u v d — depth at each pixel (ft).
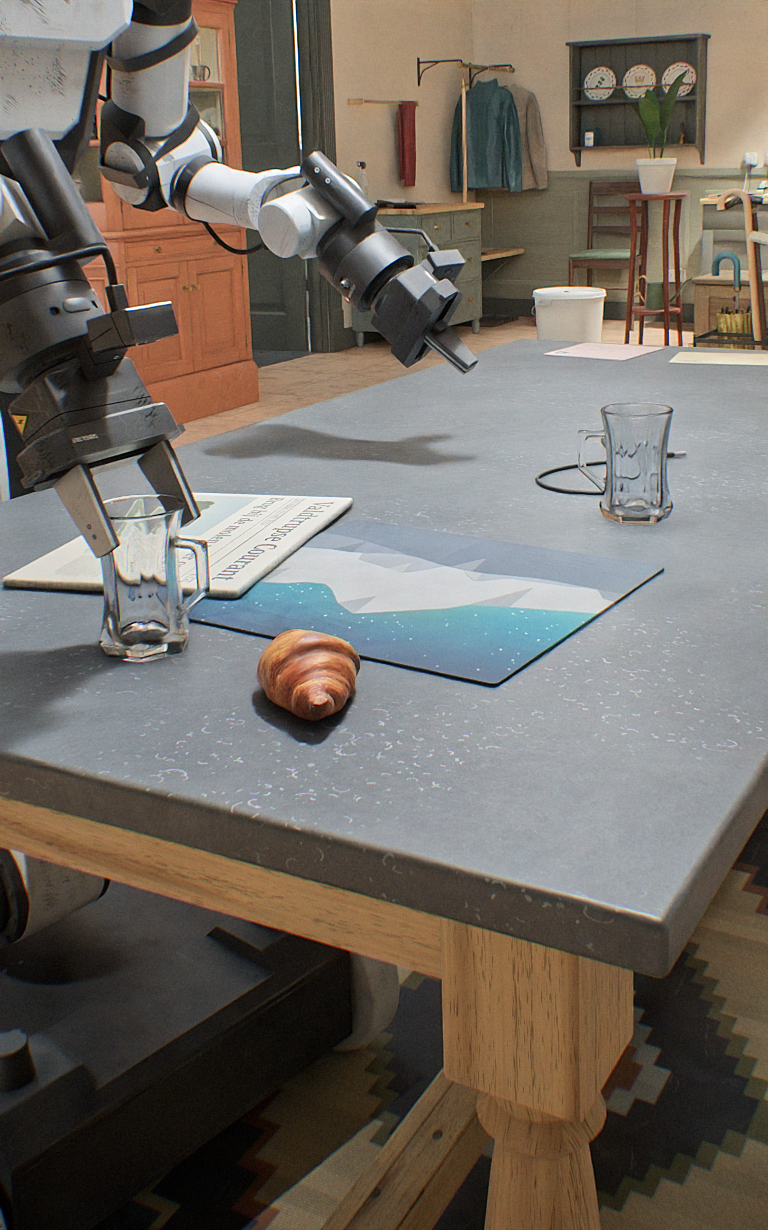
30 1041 4.611
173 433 3.134
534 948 2.369
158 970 5.094
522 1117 2.504
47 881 5.083
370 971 5.333
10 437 4.850
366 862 2.214
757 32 26.385
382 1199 4.267
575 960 2.334
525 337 26.515
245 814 2.329
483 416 5.732
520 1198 2.544
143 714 2.746
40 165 3.066
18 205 3.061
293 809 2.334
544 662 2.974
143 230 17.716
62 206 3.053
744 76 26.658
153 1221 4.738
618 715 2.689
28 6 4.283
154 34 5.083
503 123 27.584
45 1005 5.026
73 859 3.034
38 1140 4.286
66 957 5.318
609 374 6.717
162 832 2.422
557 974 2.356
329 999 5.236
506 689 2.830
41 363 2.988
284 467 4.878
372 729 2.648
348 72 24.929
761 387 6.261
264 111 24.380
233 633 3.197
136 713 2.752
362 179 25.035
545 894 2.065
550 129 28.763
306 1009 5.140
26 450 2.910
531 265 29.575
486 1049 2.461
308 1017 5.154
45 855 3.075
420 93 27.368
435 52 27.789
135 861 2.942
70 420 2.930
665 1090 5.311
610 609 3.305
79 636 3.202
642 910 2.007
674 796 2.352
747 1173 4.893
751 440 5.151
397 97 26.569
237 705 2.779
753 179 26.954
